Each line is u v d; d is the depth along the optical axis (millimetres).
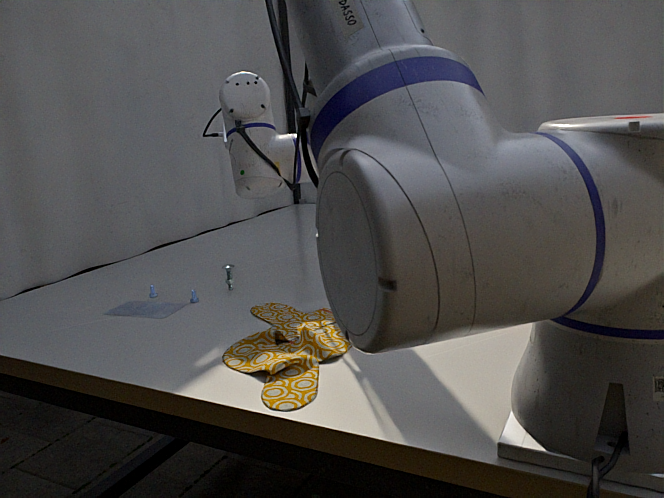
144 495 1666
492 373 712
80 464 1837
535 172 422
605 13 1538
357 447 603
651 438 480
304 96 1061
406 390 683
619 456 488
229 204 1800
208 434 716
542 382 540
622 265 442
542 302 435
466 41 1723
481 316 421
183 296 1096
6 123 1151
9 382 894
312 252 1369
